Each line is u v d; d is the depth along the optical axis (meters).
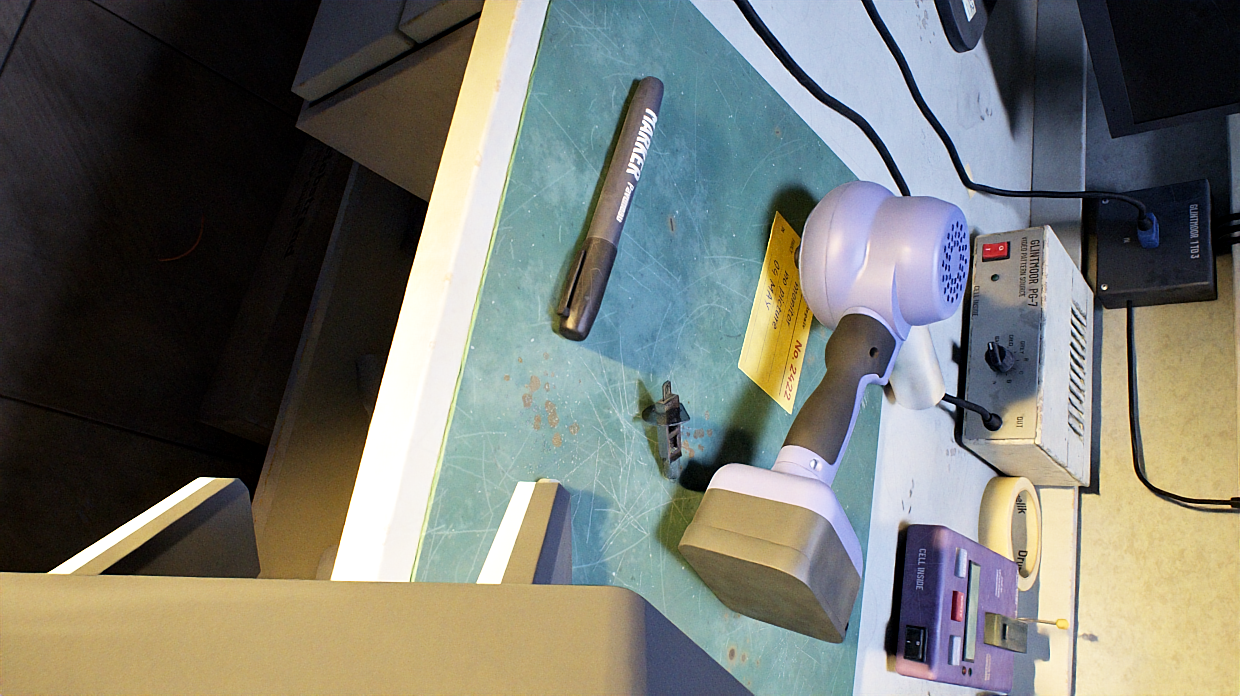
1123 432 0.802
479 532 0.327
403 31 0.509
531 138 0.360
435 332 0.321
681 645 0.083
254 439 1.036
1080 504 0.806
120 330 0.951
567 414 0.366
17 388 0.874
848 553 0.395
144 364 0.969
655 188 0.420
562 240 0.370
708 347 0.445
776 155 0.508
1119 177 0.882
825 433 0.416
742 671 0.451
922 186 0.679
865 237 0.454
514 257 0.349
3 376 0.865
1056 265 0.711
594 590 0.083
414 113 0.571
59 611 0.080
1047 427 0.664
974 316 0.717
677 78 0.439
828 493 0.378
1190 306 0.798
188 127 1.020
